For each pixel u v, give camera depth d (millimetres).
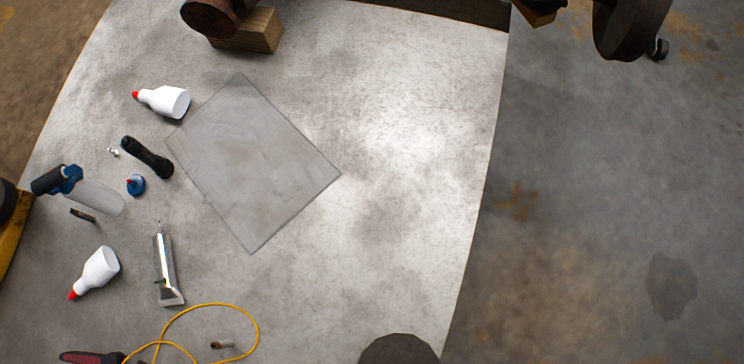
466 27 737
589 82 1410
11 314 645
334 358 590
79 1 1826
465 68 711
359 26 755
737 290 1130
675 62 1411
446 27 740
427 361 496
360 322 603
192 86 750
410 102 700
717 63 1394
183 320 622
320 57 741
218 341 557
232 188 680
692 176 1263
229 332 612
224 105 728
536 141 1359
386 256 629
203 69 759
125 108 754
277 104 720
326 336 601
